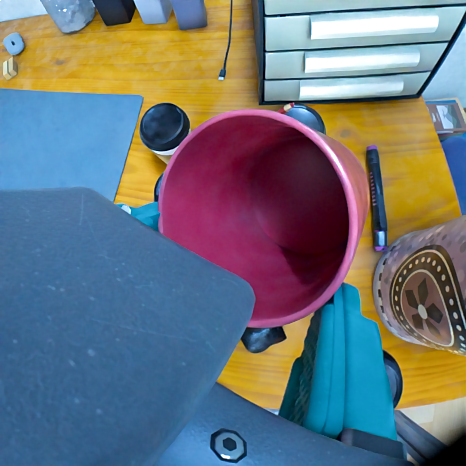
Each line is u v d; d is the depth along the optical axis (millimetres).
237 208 143
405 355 99
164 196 107
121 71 554
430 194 200
